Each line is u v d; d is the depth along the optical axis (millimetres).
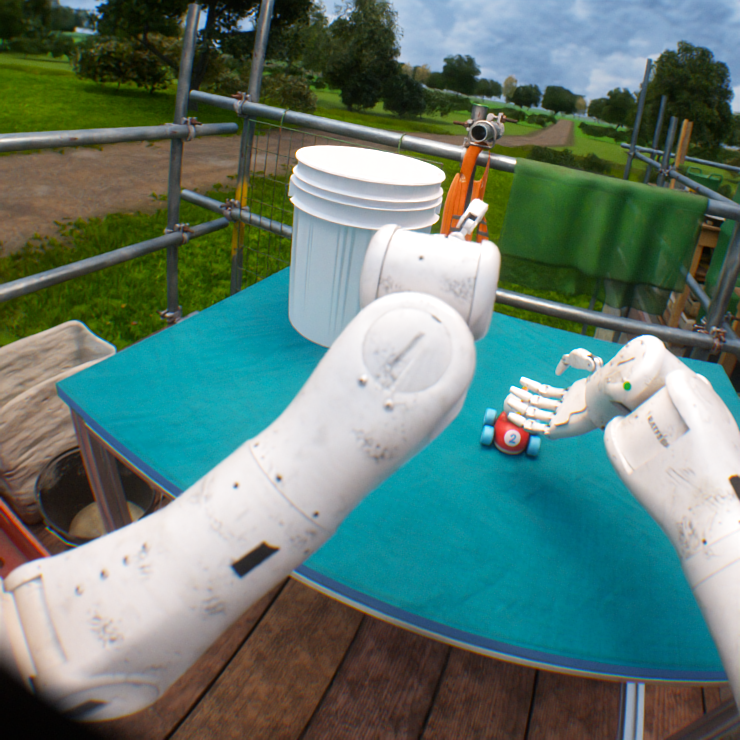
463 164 1215
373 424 215
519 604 329
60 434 811
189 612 137
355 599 330
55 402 812
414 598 328
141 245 1351
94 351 1044
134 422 469
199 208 9820
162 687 113
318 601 777
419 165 982
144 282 6029
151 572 144
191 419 513
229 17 30196
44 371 951
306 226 771
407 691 565
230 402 571
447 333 252
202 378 604
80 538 565
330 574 340
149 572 144
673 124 2605
